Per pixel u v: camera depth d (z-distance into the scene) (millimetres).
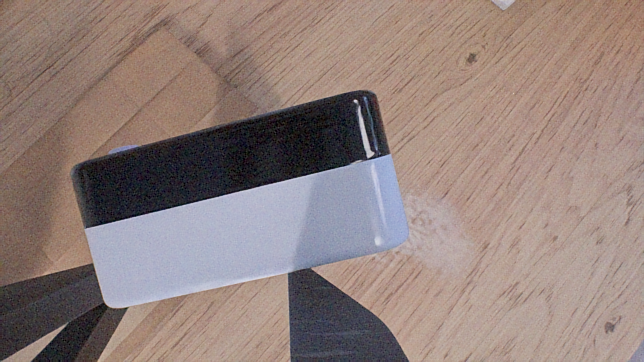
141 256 108
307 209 104
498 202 296
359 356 71
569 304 275
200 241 106
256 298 286
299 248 104
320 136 102
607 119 309
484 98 318
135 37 348
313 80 329
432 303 280
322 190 103
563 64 323
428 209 296
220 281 107
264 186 104
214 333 281
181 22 350
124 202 107
